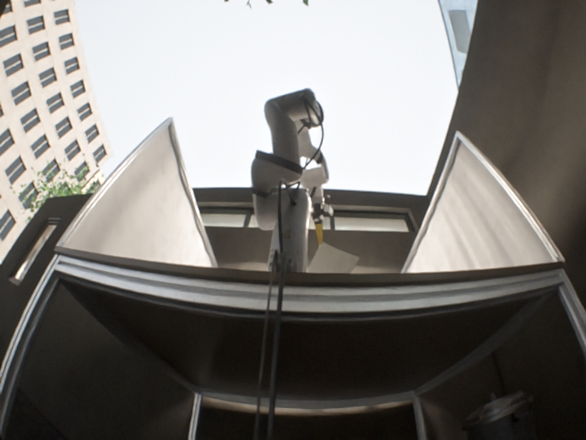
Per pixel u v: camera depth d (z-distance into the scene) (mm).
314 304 355
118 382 1140
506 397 714
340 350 591
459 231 1052
